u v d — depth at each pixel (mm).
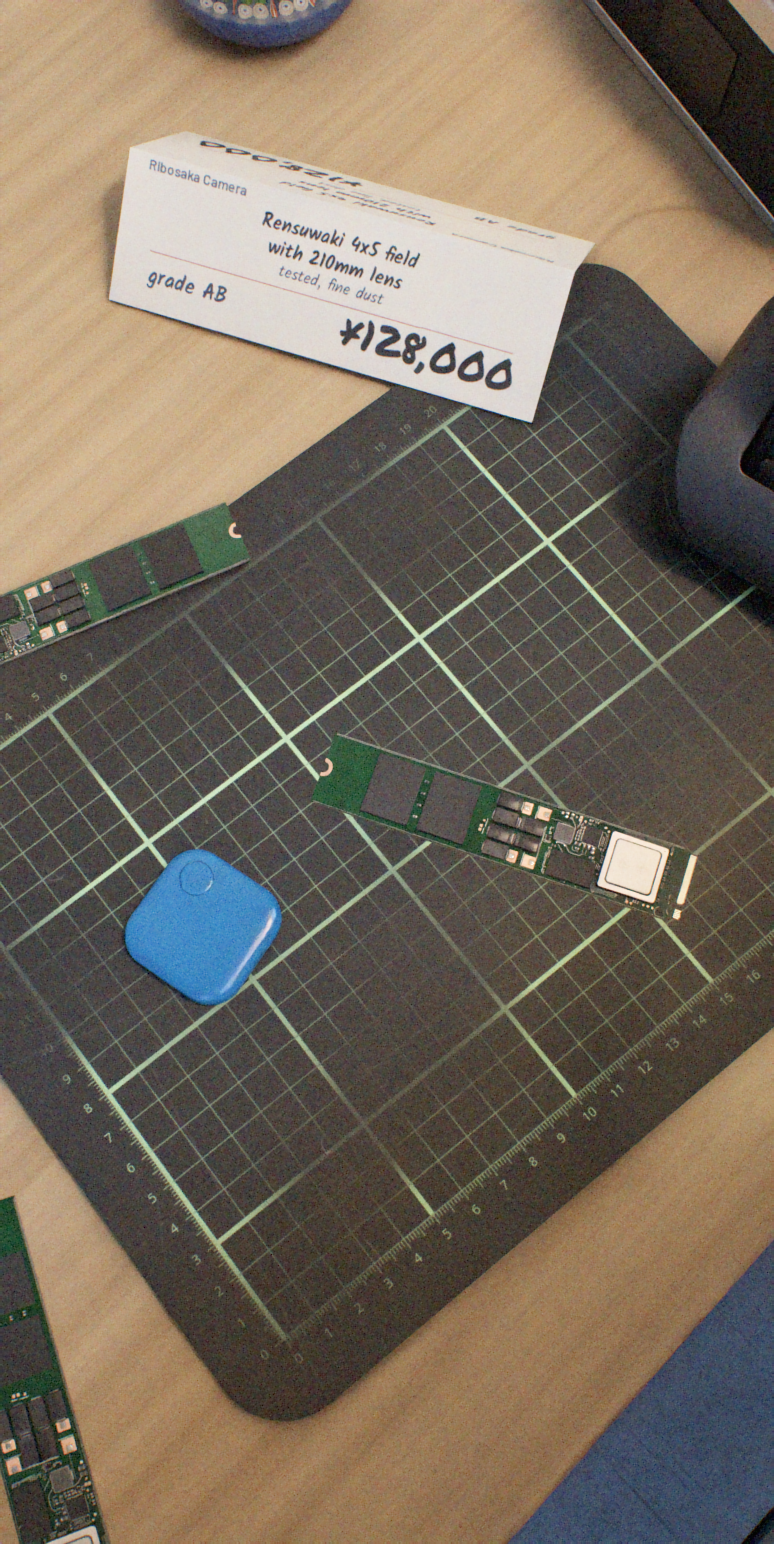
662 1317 374
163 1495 364
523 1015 391
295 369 448
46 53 480
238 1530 362
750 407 390
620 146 468
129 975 396
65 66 479
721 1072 390
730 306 452
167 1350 373
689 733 412
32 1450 366
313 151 469
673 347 444
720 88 439
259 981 395
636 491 432
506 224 450
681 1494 880
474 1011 392
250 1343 370
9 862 404
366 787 408
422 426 438
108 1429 368
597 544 427
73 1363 373
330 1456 366
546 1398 369
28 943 398
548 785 408
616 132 469
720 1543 872
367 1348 369
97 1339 374
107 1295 377
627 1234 379
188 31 482
